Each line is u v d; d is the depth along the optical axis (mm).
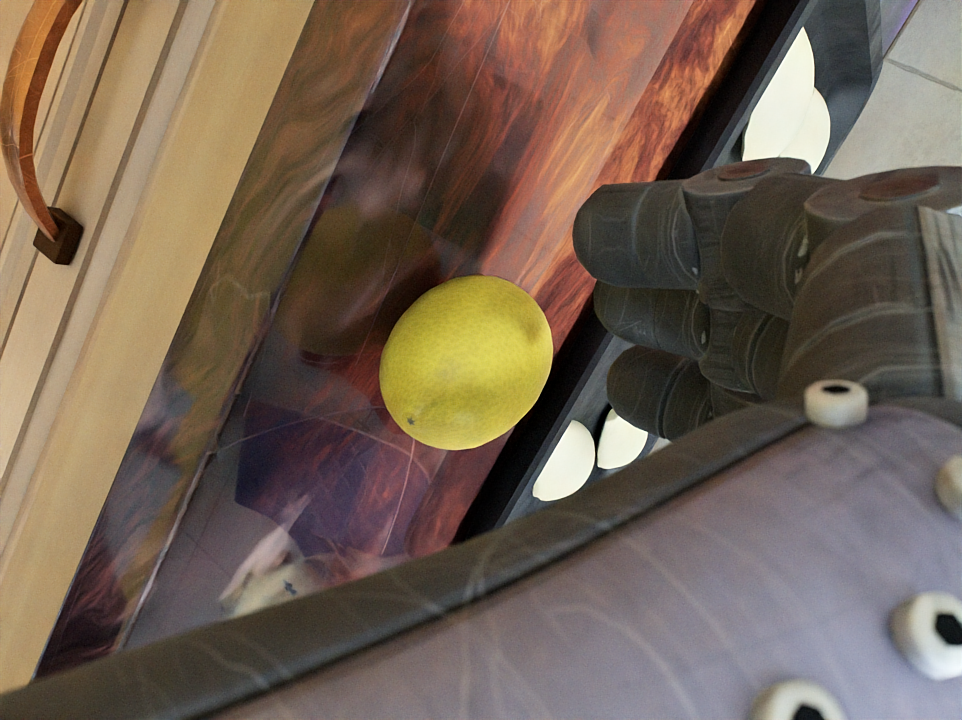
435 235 267
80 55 285
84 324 294
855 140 728
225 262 227
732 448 51
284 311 225
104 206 280
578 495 53
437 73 221
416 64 212
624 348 539
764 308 133
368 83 204
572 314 422
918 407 61
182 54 267
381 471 337
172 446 238
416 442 350
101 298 289
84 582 258
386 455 332
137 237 271
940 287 78
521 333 255
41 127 293
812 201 114
